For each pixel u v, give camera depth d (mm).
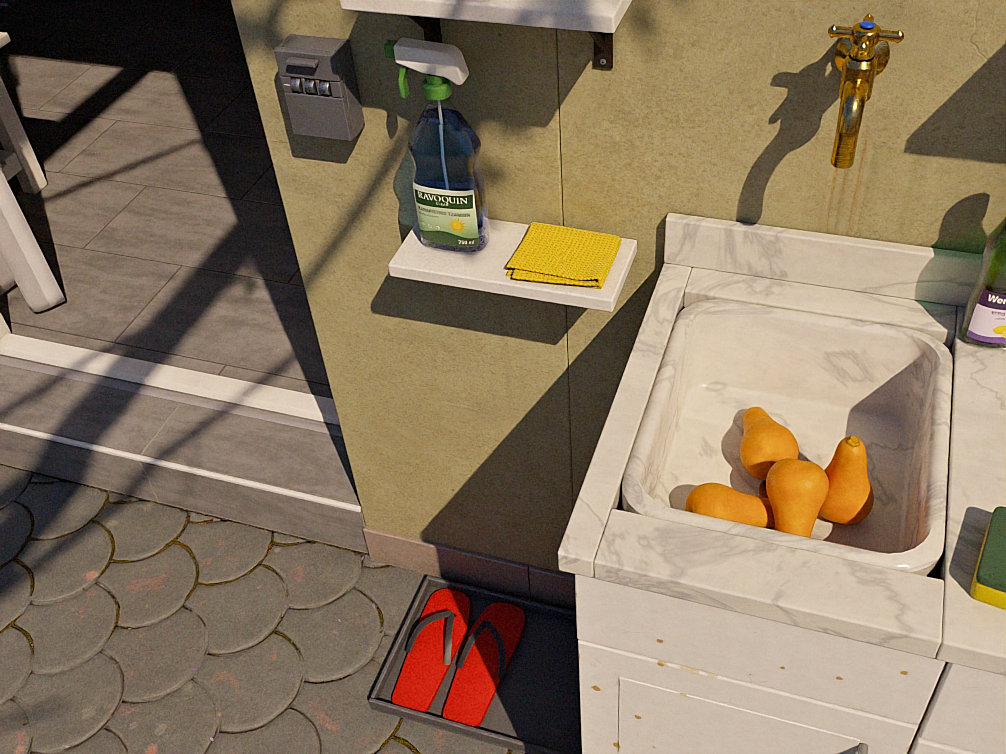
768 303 1267
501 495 1816
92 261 2642
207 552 2131
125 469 2180
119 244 2688
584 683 1195
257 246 2642
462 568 1999
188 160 2971
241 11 1303
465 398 1670
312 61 1255
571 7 1027
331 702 1866
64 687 1924
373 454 1856
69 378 2320
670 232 1299
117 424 2205
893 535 1168
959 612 938
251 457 2110
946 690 983
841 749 1110
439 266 1329
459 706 1823
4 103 2724
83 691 1915
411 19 1233
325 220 1502
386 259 1516
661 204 1296
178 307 2482
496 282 1299
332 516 2042
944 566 981
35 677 1944
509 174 1341
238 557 2116
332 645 1952
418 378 1674
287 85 1301
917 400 1249
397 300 1567
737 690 1101
